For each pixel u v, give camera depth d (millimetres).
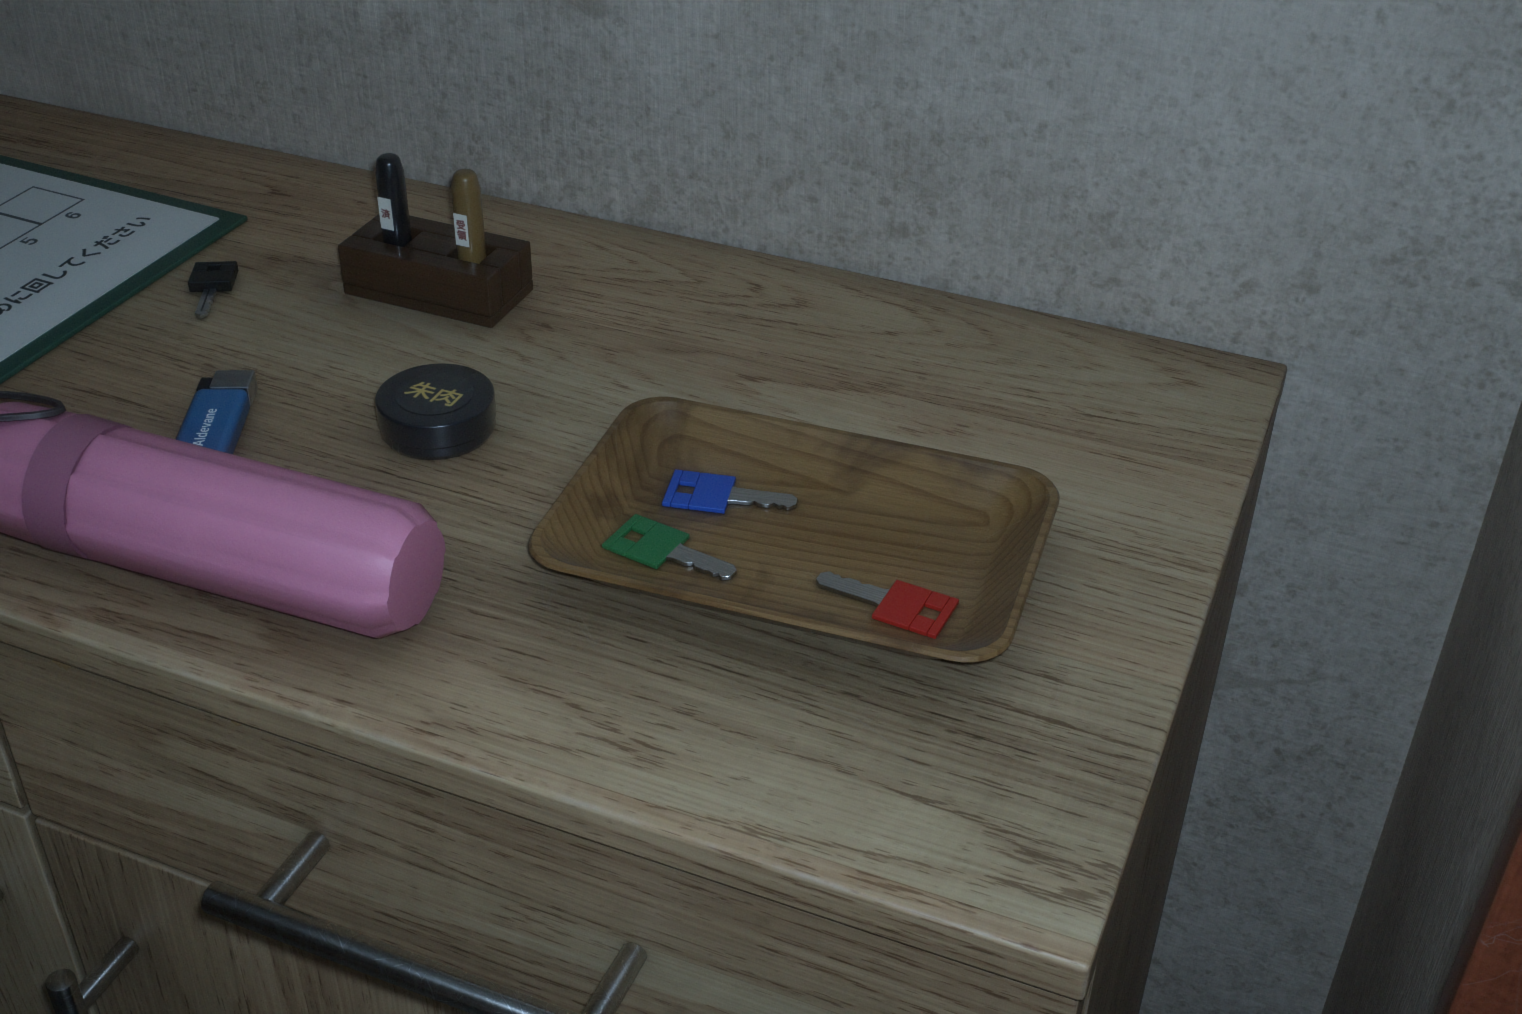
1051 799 565
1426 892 634
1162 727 593
